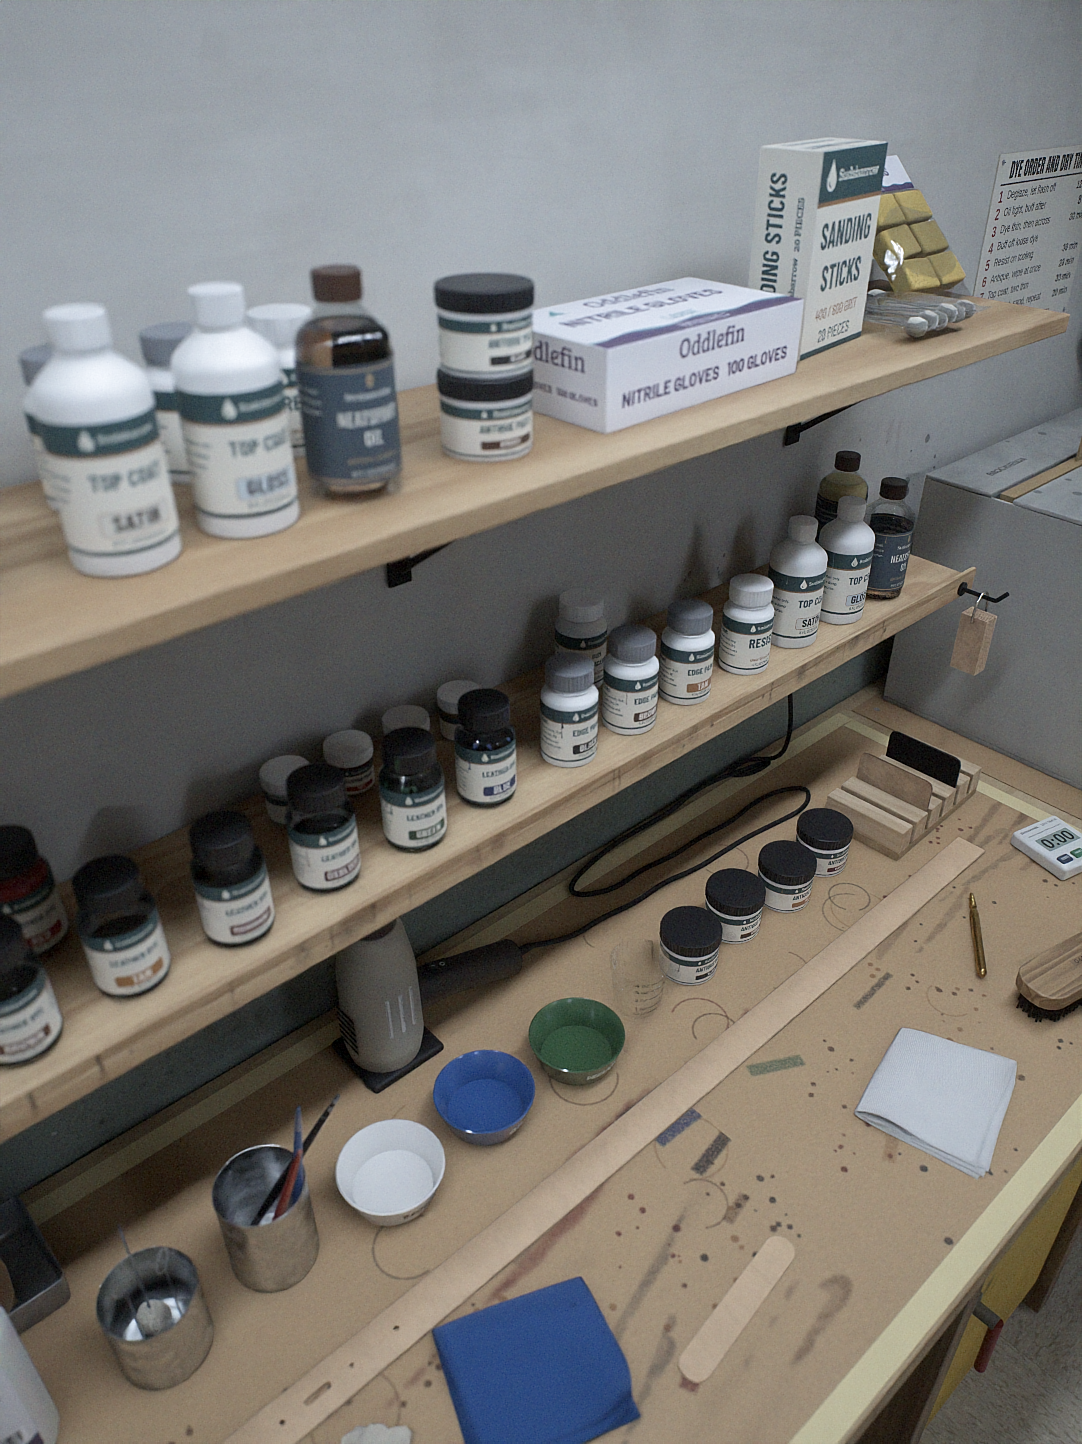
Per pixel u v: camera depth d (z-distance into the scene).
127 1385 0.828
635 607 1.232
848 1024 1.131
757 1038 1.112
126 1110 1.017
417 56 0.791
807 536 1.131
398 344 0.881
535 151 0.894
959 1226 0.940
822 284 0.957
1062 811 1.436
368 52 0.765
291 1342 0.857
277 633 0.916
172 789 0.907
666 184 1.006
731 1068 1.080
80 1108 0.978
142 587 0.589
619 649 1.003
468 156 0.854
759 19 1.000
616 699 1.026
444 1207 0.957
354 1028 1.036
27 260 0.673
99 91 0.661
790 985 1.172
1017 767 1.518
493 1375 0.827
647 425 0.821
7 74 0.625
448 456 0.763
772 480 1.313
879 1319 0.873
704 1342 0.855
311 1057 1.095
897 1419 1.348
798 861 1.261
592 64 0.896
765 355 0.902
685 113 0.986
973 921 1.246
